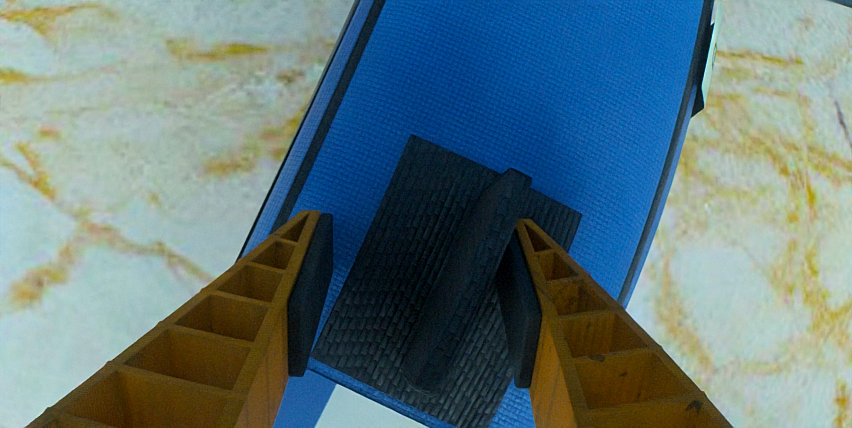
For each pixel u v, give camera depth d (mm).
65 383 253
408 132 114
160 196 250
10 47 270
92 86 259
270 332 77
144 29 256
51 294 257
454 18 114
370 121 117
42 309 257
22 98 266
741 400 193
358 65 121
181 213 248
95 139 257
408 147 113
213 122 247
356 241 115
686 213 204
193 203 247
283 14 244
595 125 106
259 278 94
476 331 107
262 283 94
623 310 72
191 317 84
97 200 255
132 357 74
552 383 67
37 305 258
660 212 111
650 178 105
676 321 202
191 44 252
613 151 104
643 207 105
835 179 186
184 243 246
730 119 201
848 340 180
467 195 109
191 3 253
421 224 111
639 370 64
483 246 82
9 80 268
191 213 247
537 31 110
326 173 119
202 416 68
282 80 243
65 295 256
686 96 106
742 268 197
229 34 248
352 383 113
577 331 73
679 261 204
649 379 64
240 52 247
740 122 200
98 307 252
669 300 204
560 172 106
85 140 258
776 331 191
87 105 259
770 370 190
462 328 82
